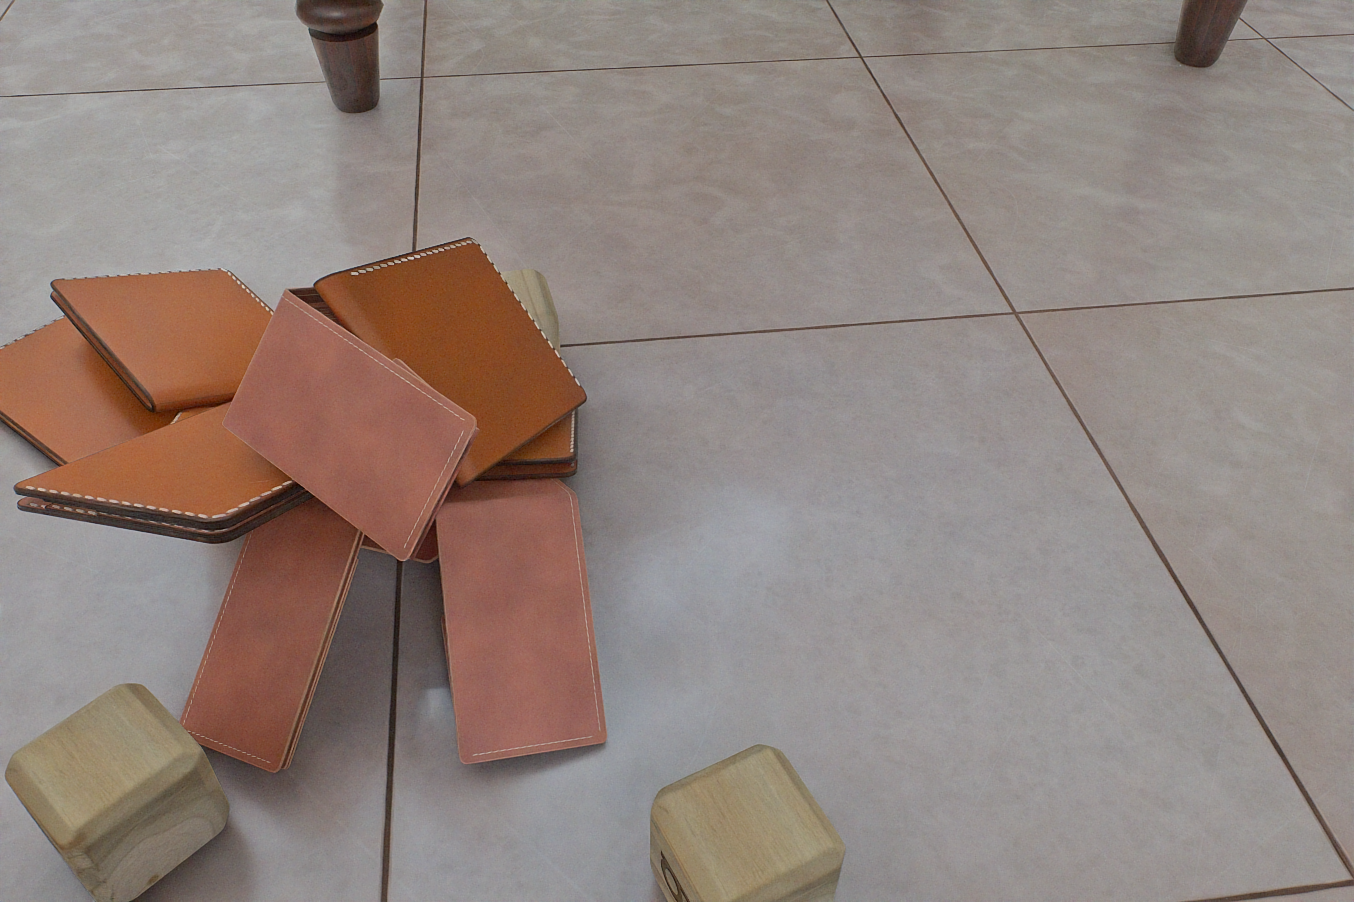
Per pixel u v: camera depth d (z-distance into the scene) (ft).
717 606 1.443
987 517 1.564
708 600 1.449
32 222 2.072
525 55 2.618
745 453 1.651
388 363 1.154
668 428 1.688
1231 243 2.080
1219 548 1.528
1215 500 1.595
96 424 1.633
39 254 1.997
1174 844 1.215
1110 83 2.557
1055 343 1.853
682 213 2.127
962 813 1.237
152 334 1.678
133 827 1.087
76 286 1.739
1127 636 1.417
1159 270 2.012
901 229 2.098
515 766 1.271
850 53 2.652
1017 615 1.439
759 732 1.308
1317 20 2.834
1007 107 2.463
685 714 1.324
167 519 1.124
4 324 1.848
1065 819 1.234
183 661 1.369
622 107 2.436
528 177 2.215
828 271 1.995
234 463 1.260
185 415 1.551
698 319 1.886
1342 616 1.446
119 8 2.778
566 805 1.237
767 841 1.047
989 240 2.075
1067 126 2.403
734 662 1.380
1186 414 1.728
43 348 1.759
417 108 2.419
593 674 1.298
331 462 1.178
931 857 1.200
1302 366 1.818
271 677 1.258
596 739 1.281
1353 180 2.255
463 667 1.258
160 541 1.509
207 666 1.304
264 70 2.541
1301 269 2.021
